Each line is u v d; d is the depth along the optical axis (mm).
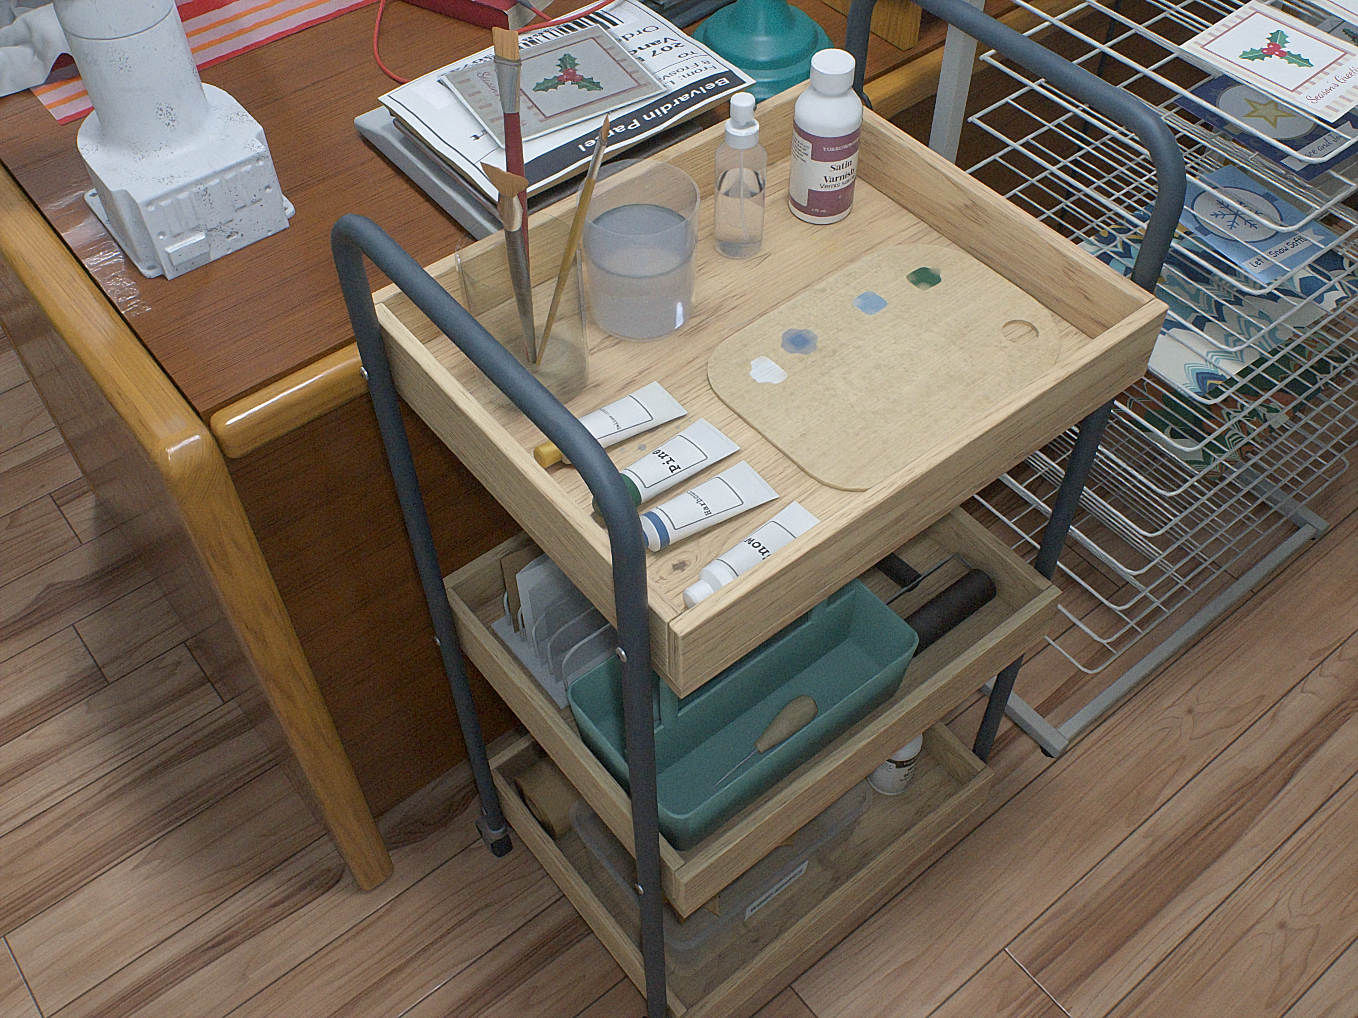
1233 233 1176
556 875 1374
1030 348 935
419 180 1075
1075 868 1496
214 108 1035
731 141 931
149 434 925
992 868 1496
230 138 1014
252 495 1052
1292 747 1589
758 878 1387
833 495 857
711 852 996
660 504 854
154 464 923
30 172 1113
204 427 933
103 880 1497
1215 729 1605
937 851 1510
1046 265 945
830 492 859
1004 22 1244
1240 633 1692
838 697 1138
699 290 982
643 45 1093
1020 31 1251
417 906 1475
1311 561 1762
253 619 1065
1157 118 834
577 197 965
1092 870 1494
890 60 1206
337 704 1303
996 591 1205
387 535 1191
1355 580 1742
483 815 1478
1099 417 1003
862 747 1053
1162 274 1328
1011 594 1188
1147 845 1512
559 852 1348
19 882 1496
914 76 1194
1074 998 1405
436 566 1078
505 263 950
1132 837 1518
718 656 772
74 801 1559
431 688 1394
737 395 909
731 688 1078
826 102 953
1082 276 922
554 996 1411
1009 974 1421
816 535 768
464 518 1248
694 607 737
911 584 1192
